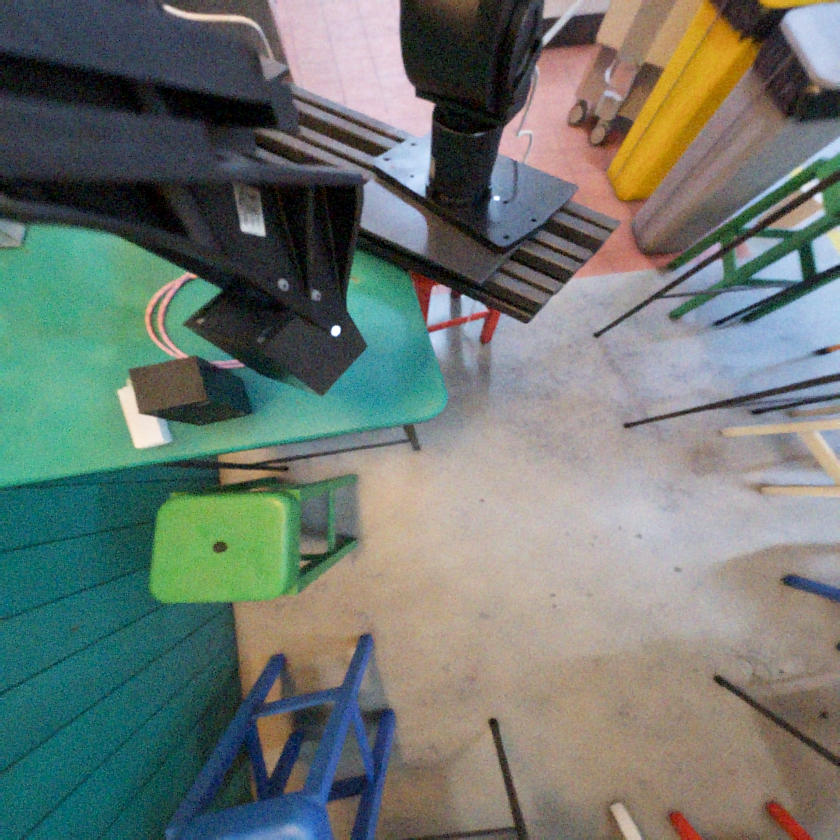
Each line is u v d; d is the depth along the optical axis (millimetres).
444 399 287
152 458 275
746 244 1154
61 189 57
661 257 1144
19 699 432
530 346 1072
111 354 296
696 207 929
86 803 477
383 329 300
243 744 819
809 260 912
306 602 906
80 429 281
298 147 295
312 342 143
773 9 677
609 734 836
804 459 988
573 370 1053
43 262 317
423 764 824
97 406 285
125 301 308
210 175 62
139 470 702
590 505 961
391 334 299
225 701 793
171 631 688
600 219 277
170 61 58
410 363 293
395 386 288
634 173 1097
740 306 1101
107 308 306
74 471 273
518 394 1036
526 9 142
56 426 281
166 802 593
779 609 898
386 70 1343
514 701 853
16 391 288
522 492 969
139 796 550
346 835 793
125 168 52
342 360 172
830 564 923
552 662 872
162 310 301
